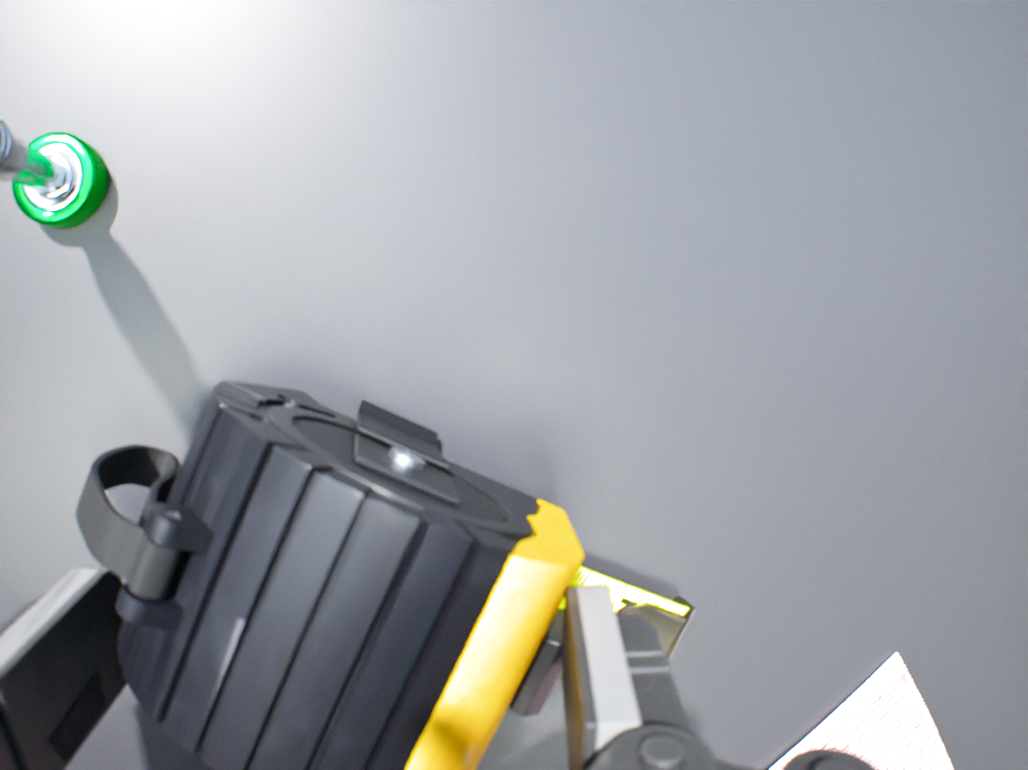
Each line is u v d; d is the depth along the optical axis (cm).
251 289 15.4
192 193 14.9
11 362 14.4
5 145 10.2
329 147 15.4
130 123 14.4
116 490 15.2
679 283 17.5
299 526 9.2
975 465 20.2
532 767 18.1
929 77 18.5
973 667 21.3
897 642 20.3
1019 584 21.4
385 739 9.6
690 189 17.3
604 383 17.3
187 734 9.3
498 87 16.1
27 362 14.5
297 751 9.2
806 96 17.7
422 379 16.4
